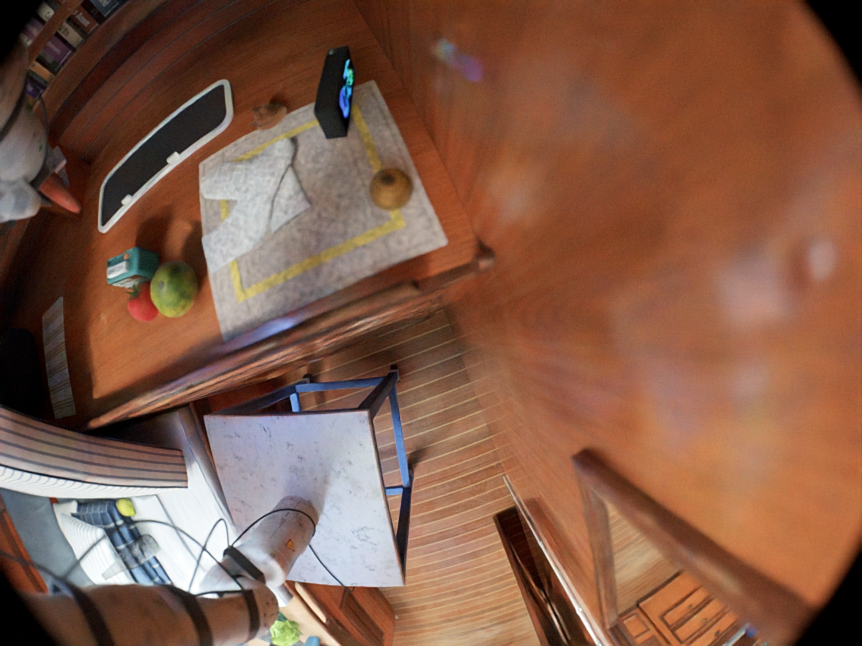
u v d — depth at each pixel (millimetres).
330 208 374
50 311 367
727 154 51
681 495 111
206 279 373
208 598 163
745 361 66
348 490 526
